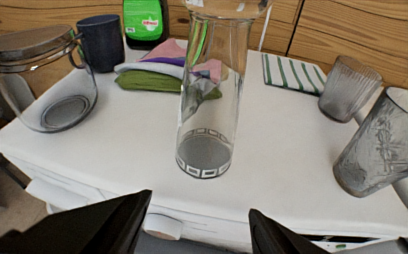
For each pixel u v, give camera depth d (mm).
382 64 477
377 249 218
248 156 217
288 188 189
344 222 160
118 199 78
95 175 179
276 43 523
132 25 377
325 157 225
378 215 164
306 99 326
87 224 54
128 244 61
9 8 542
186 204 171
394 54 447
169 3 490
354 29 434
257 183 191
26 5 525
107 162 192
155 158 203
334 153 231
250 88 332
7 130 205
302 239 74
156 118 252
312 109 304
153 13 356
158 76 271
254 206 172
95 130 225
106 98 275
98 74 329
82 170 180
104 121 238
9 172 802
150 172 190
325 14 430
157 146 216
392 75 491
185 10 500
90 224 55
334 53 500
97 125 231
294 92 340
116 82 290
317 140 247
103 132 224
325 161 220
